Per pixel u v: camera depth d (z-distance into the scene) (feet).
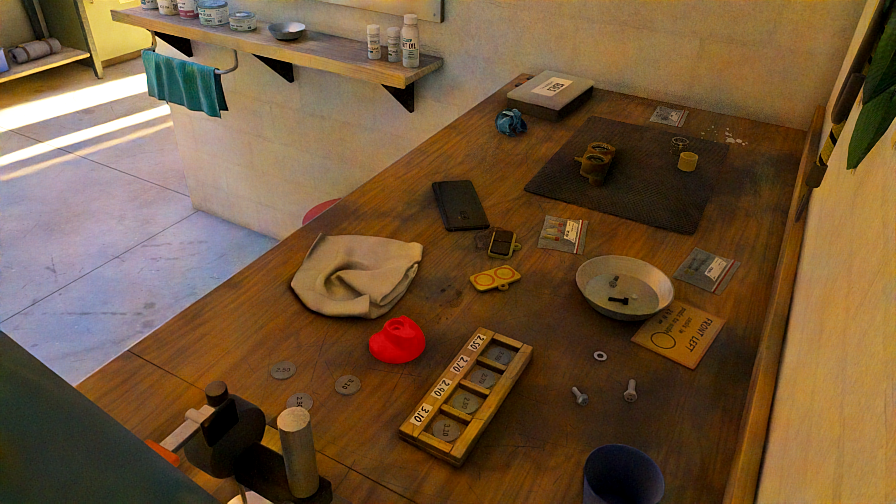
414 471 2.137
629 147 4.245
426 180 3.820
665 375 2.536
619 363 2.585
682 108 4.876
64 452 0.196
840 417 1.235
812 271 2.342
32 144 10.676
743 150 4.284
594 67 5.263
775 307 2.595
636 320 2.757
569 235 3.296
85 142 10.791
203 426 1.470
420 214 3.497
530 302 2.892
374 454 2.189
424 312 2.815
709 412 2.384
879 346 1.132
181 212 9.029
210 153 8.332
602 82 5.291
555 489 2.094
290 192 7.924
